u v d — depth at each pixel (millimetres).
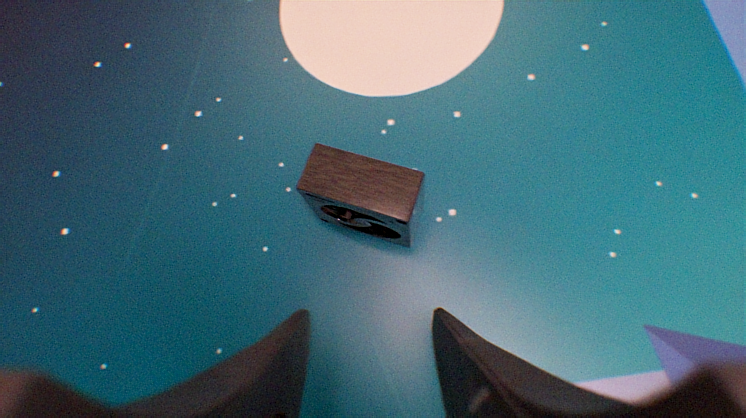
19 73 257
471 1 238
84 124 241
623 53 219
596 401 66
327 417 182
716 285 181
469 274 193
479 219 201
